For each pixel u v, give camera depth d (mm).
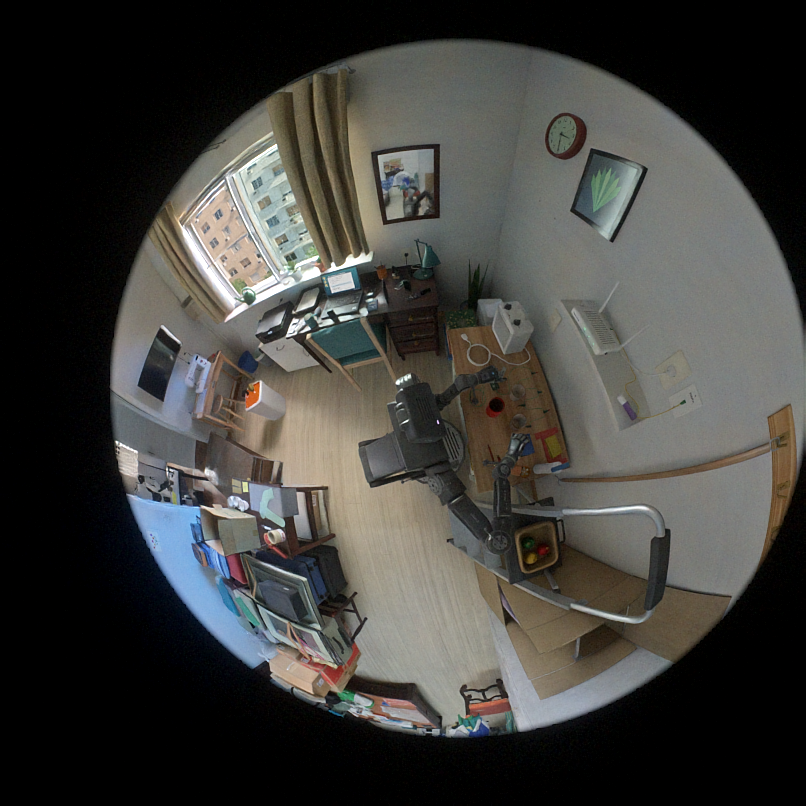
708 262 141
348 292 1322
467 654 712
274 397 1518
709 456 217
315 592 658
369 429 1682
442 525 1389
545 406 1080
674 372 346
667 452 382
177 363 575
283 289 1152
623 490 570
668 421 388
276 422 1614
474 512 618
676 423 355
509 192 978
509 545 524
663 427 407
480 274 1778
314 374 1872
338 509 1359
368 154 556
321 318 1234
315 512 1226
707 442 232
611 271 516
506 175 853
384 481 1032
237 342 1521
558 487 1118
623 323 537
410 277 1437
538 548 610
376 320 1360
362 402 1780
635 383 506
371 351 1447
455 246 1445
